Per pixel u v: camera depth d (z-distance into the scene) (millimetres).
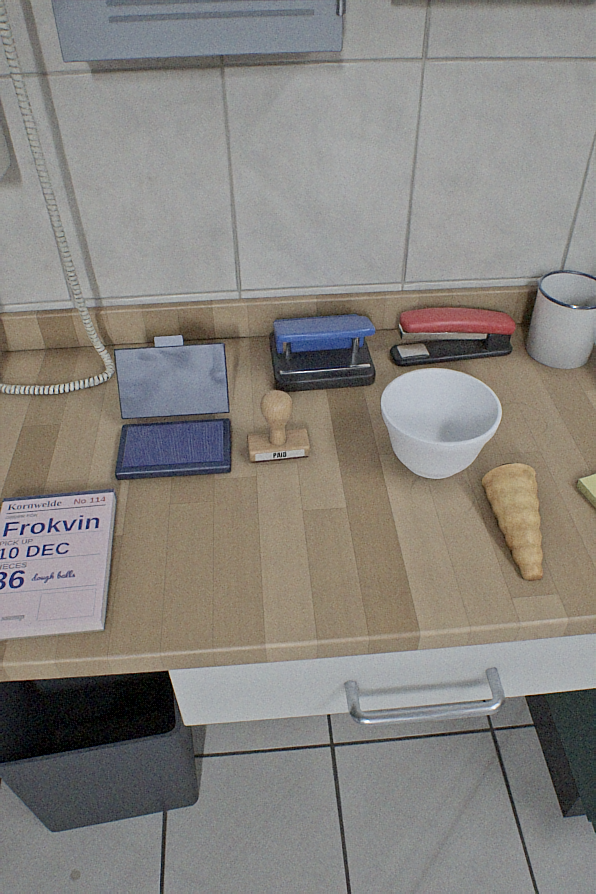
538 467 700
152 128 700
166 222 771
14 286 807
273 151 728
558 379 805
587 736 1051
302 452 702
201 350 721
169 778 1073
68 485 685
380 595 589
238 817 1164
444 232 809
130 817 1155
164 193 748
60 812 1084
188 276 820
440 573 606
